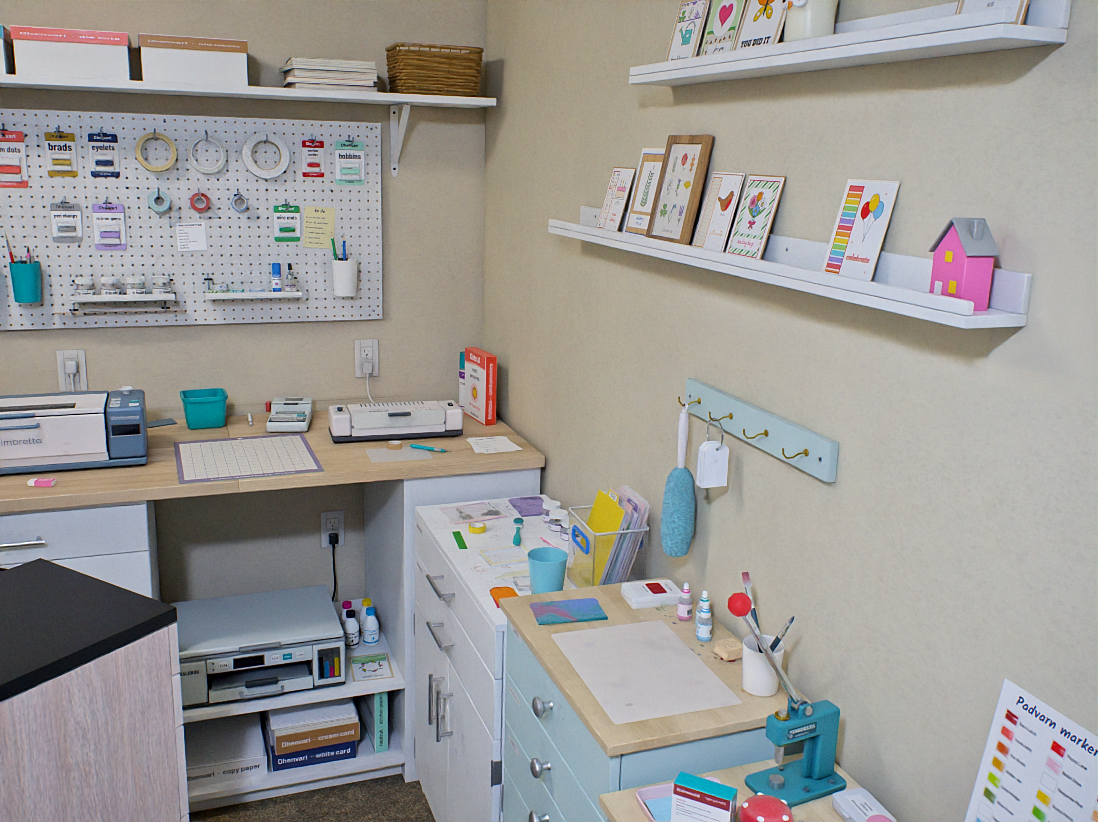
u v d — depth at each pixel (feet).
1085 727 3.530
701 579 6.120
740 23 5.367
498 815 6.496
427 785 8.277
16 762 5.176
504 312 9.479
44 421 7.552
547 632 5.652
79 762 5.510
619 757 4.668
